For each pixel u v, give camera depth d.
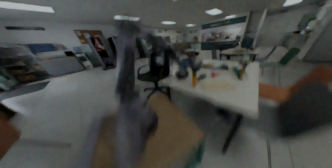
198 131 0.515
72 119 1.371
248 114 0.433
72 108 1.637
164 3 3.094
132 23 0.340
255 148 0.810
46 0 2.261
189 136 0.493
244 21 5.568
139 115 0.448
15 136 0.663
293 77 1.964
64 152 0.929
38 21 3.540
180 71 0.893
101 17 3.867
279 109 0.690
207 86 0.696
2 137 0.588
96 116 0.175
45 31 3.716
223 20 6.230
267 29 6.471
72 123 1.294
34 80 3.710
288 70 2.334
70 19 3.745
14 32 3.257
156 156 0.419
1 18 3.023
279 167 0.683
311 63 2.651
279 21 5.964
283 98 0.852
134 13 3.787
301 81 0.873
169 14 4.370
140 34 0.393
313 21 4.406
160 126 0.568
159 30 7.780
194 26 9.092
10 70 3.401
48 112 1.590
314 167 0.667
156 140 0.489
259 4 4.186
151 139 0.496
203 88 0.688
